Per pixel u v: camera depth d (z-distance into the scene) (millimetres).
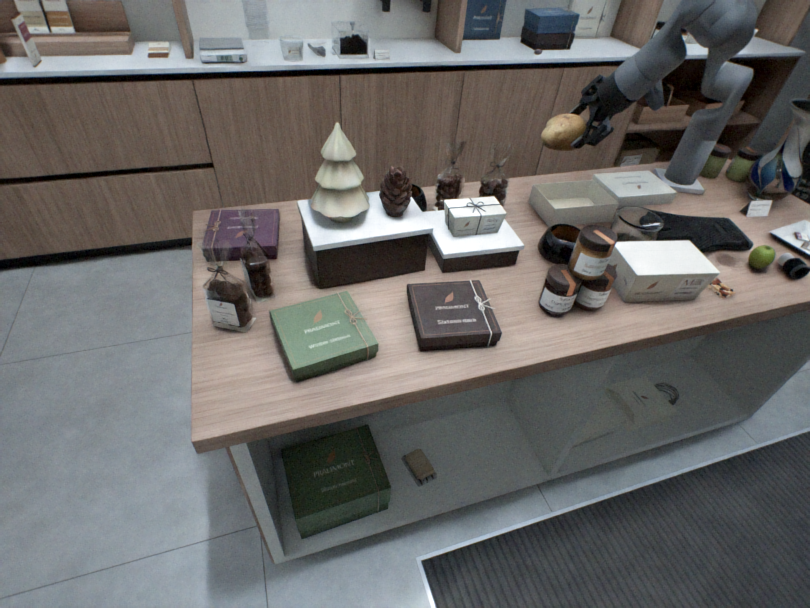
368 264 993
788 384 1958
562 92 2404
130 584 1267
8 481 1450
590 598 1315
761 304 1055
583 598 1314
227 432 732
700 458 1670
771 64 2883
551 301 952
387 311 958
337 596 1279
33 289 2080
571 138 1043
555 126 1040
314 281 1012
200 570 1303
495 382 881
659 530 1470
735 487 1595
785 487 1608
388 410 1442
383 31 2293
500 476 1434
